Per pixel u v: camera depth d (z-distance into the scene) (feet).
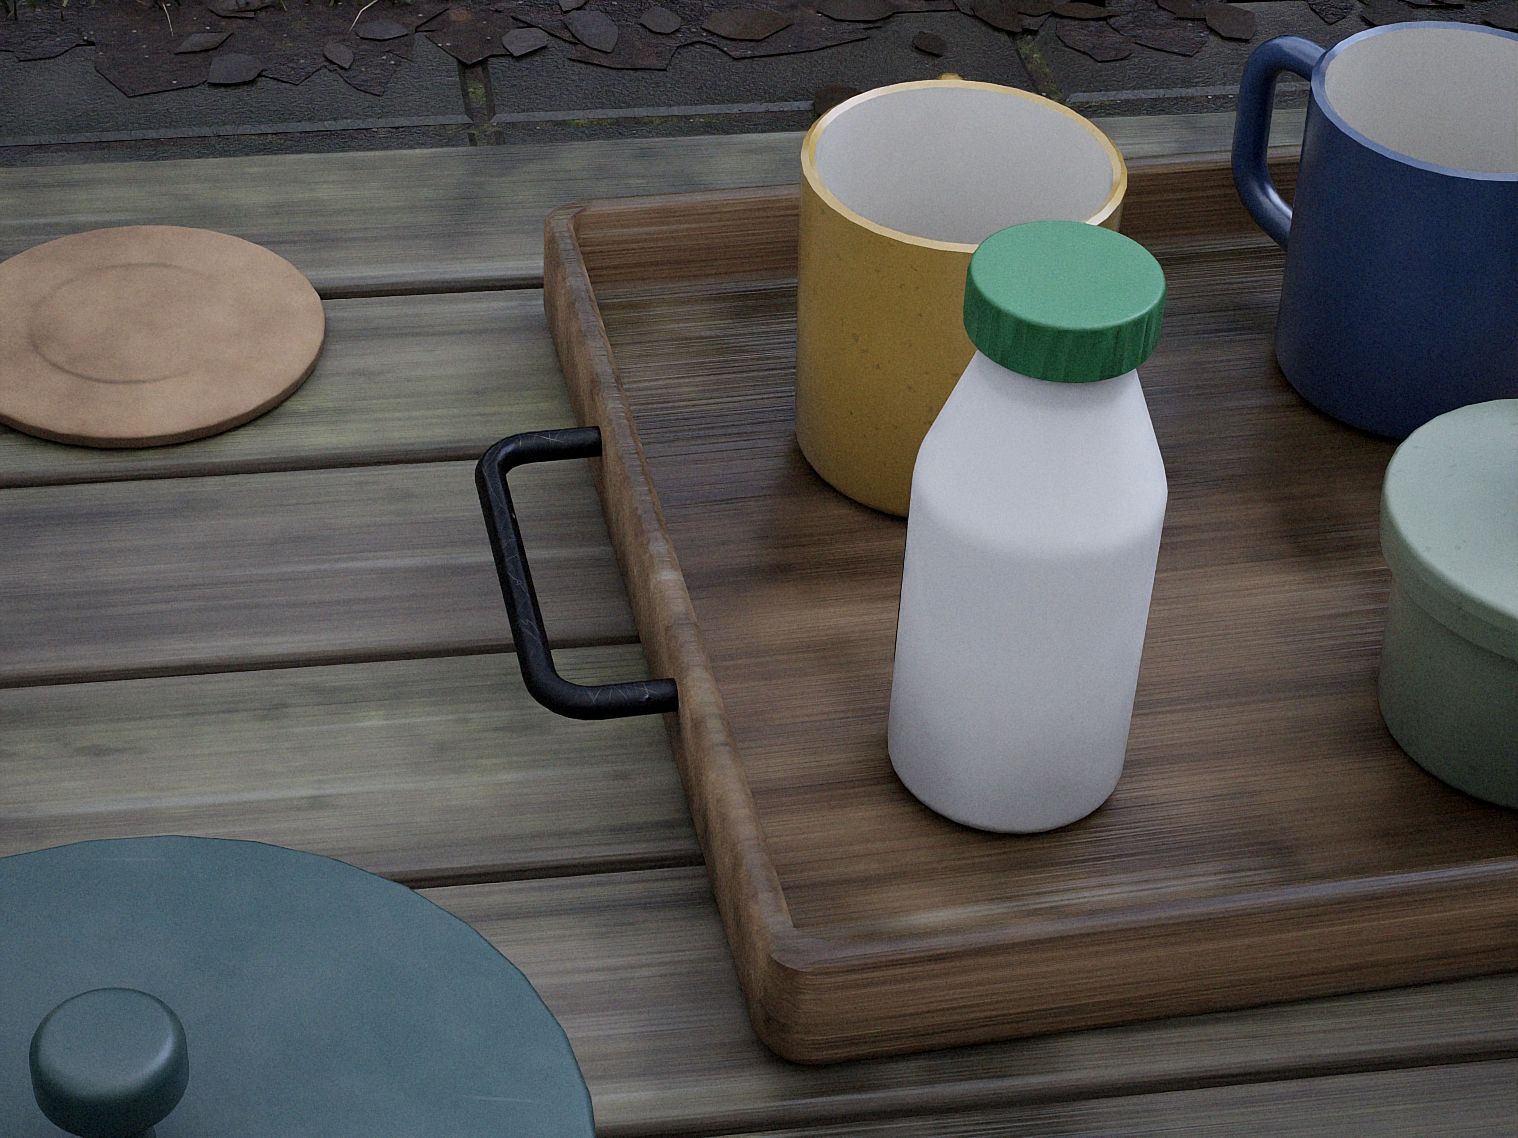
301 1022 1.815
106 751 2.369
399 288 2.895
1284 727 2.420
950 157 2.645
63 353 2.741
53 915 1.881
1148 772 2.371
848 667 2.451
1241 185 2.867
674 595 2.367
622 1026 2.172
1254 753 2.394
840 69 8.106
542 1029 1.834
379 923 1.893
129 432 2.657
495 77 7.990
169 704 2.415
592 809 2.344
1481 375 2.664
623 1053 2.152
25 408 2.674
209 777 2.352
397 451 2.691
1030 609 2.157
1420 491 2.307
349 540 2.586
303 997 1.832
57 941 1.861
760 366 2.771
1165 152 3.142
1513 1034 2.209
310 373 2.760
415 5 8.256
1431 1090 2.161
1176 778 2.367
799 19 8.294
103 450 2.667
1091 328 2.037
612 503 2.543
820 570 2.546
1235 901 2.135
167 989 1.829
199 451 2.672
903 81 8.071
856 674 2.445
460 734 2.404
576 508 2.635
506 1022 1.835
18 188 2.986
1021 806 2.277
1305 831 2.328
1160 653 2.483
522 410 2.742
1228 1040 2.189
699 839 2.290
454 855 2.298
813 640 2.475
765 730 2.388
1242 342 2.838
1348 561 2.589
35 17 8.107
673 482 2.630
